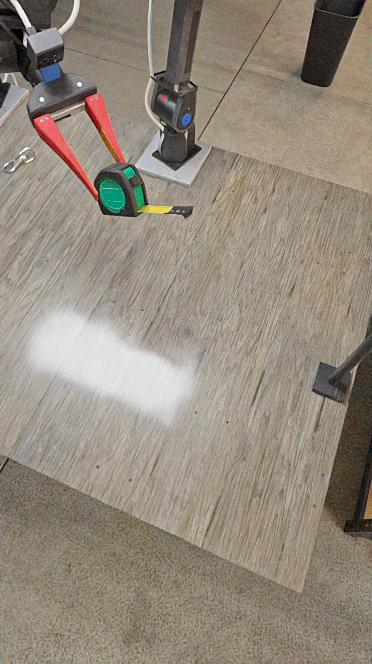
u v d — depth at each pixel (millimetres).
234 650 1230
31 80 600
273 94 2363
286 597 1291
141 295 858
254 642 1239
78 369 784
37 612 1263
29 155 1030
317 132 2229
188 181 982
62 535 1356
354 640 1246
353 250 918
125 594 1287
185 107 869
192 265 893
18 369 782
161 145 976
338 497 1422
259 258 904
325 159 2140
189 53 801
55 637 1237
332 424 746
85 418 743
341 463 1472
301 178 1012
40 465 707
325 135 2220
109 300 852
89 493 688
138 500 685
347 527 1361
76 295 855
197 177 1007
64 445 722
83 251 905
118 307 845
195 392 768
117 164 591
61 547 1341
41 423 738
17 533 1357
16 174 1001
